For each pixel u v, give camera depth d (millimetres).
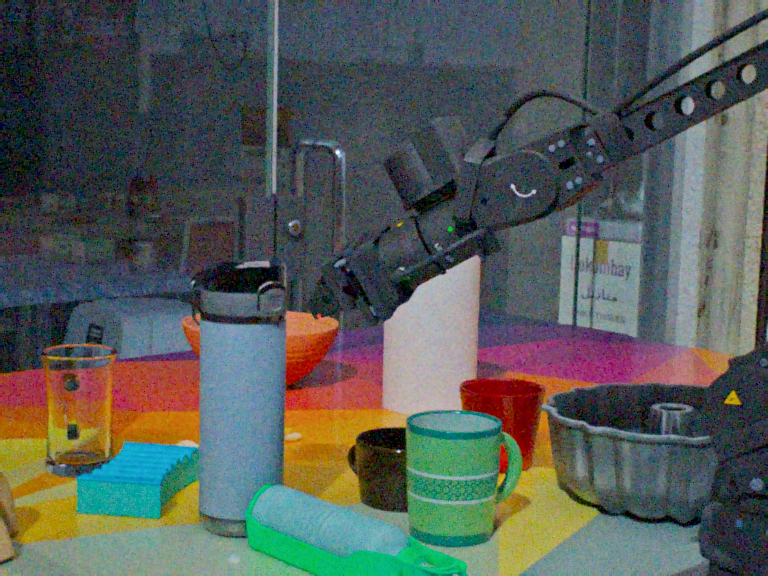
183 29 5641
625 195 3696
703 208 3341
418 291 1731
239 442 1234
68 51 6303
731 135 3332
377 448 1333
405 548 1109
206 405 1244
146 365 2033
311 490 1411
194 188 5672
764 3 3250
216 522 1249
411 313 1738
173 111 5738
